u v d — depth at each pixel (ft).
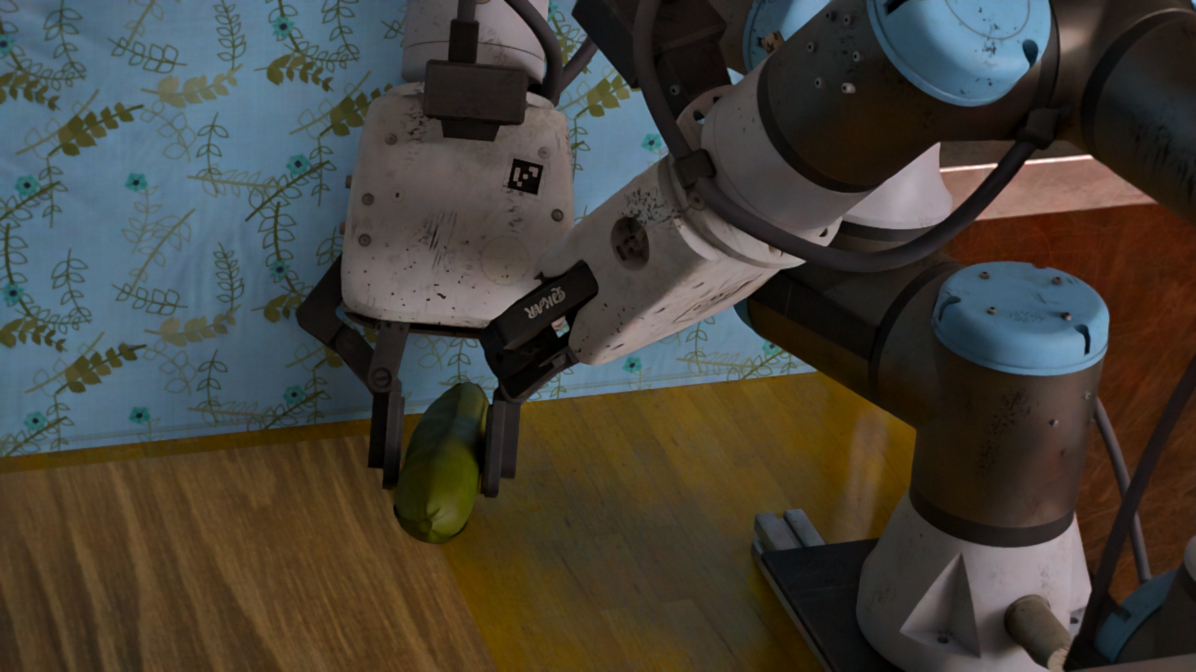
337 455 5.658
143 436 5.657
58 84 5.225
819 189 3.326
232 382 5.658
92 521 5.393
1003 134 3.268
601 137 5.640
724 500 5.621
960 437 4.773
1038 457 4.758
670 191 3.447
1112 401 6.884
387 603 5.224
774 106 3.292
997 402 4.708
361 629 5.147
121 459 5.602
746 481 5.689
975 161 6.335
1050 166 6.389
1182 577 3.999
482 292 3.998
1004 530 4.827
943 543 4.874
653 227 3.457
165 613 5.149
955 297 4.757
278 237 5.527
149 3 5.201
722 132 3.391
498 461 3.988
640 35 3.387
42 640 5.052
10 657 5.002
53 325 5.470
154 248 5.455
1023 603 4.858
